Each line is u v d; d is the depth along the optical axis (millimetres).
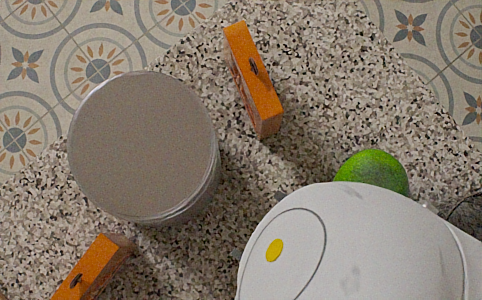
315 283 216
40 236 684
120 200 527
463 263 234
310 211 236
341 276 213
